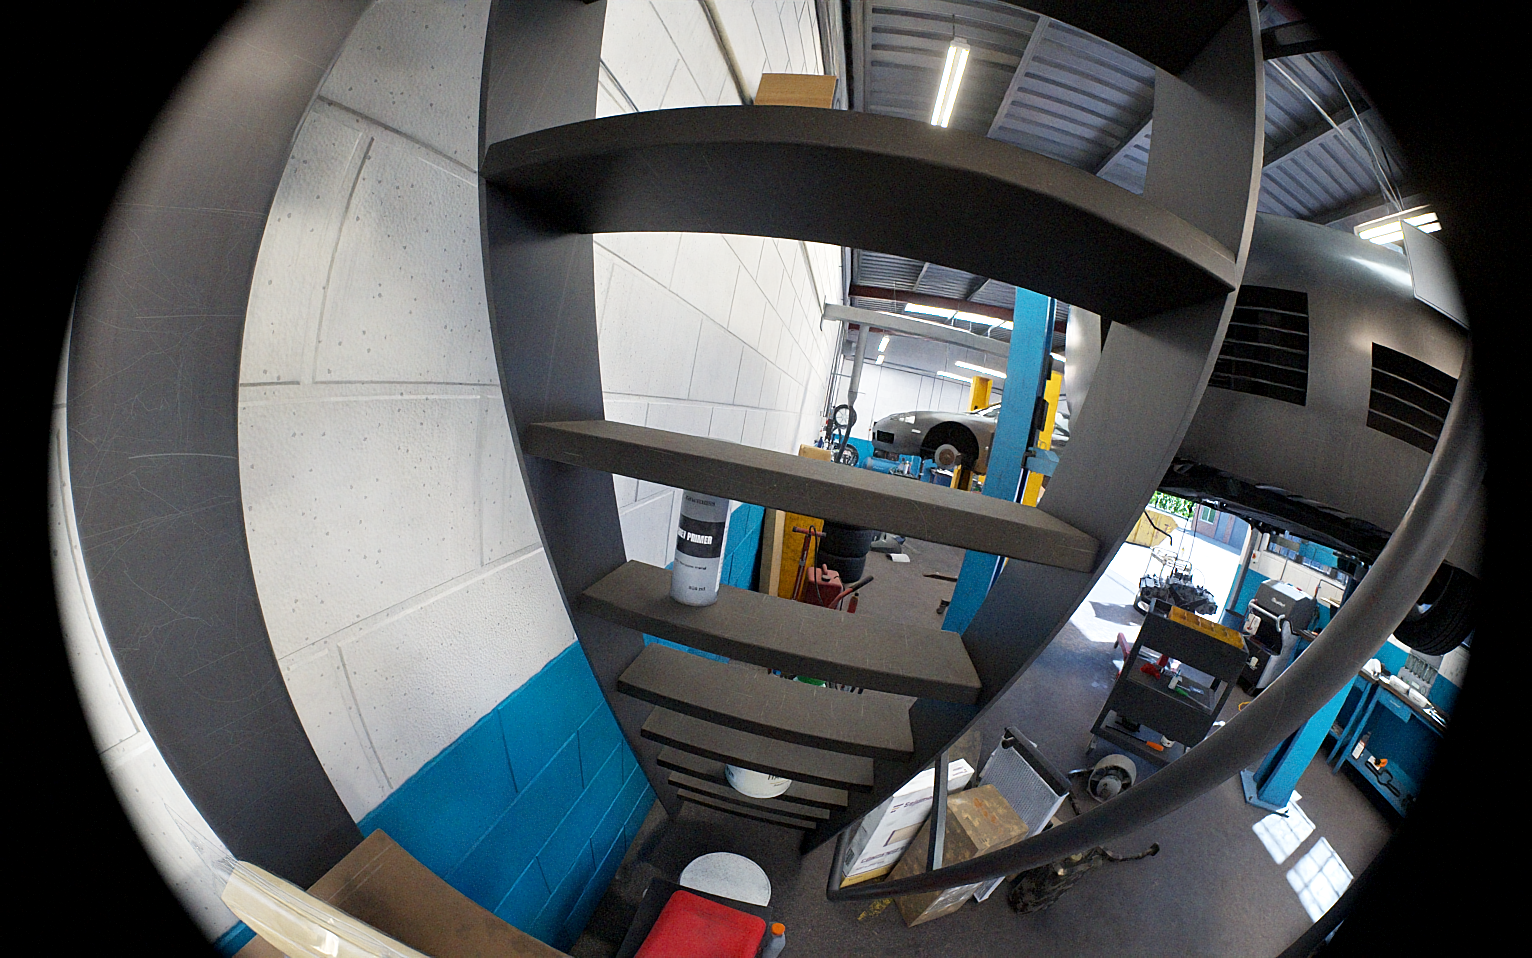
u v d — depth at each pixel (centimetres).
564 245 34.3
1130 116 170.2
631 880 105.7
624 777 108.1
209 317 6.0
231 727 7.2
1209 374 18.3
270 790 8.3
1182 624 157.8
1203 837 97.6
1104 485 30.5
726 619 54.0
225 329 7.0
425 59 16.3
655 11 39.5
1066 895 96.6
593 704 83.9
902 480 42.9
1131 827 16.1
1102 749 191.5
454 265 32.2
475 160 28.6
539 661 62.0
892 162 18.0
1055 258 22.6
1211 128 11.6
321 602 23.6
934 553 600.4
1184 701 147.6
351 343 23.6
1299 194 107.1
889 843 113.1
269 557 18.2
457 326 35.4
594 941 77.3
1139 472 25.5
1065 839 21.0
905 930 94.5
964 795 108.0
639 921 61.9
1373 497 14.7
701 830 136.1
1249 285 27.3
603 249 56.8
